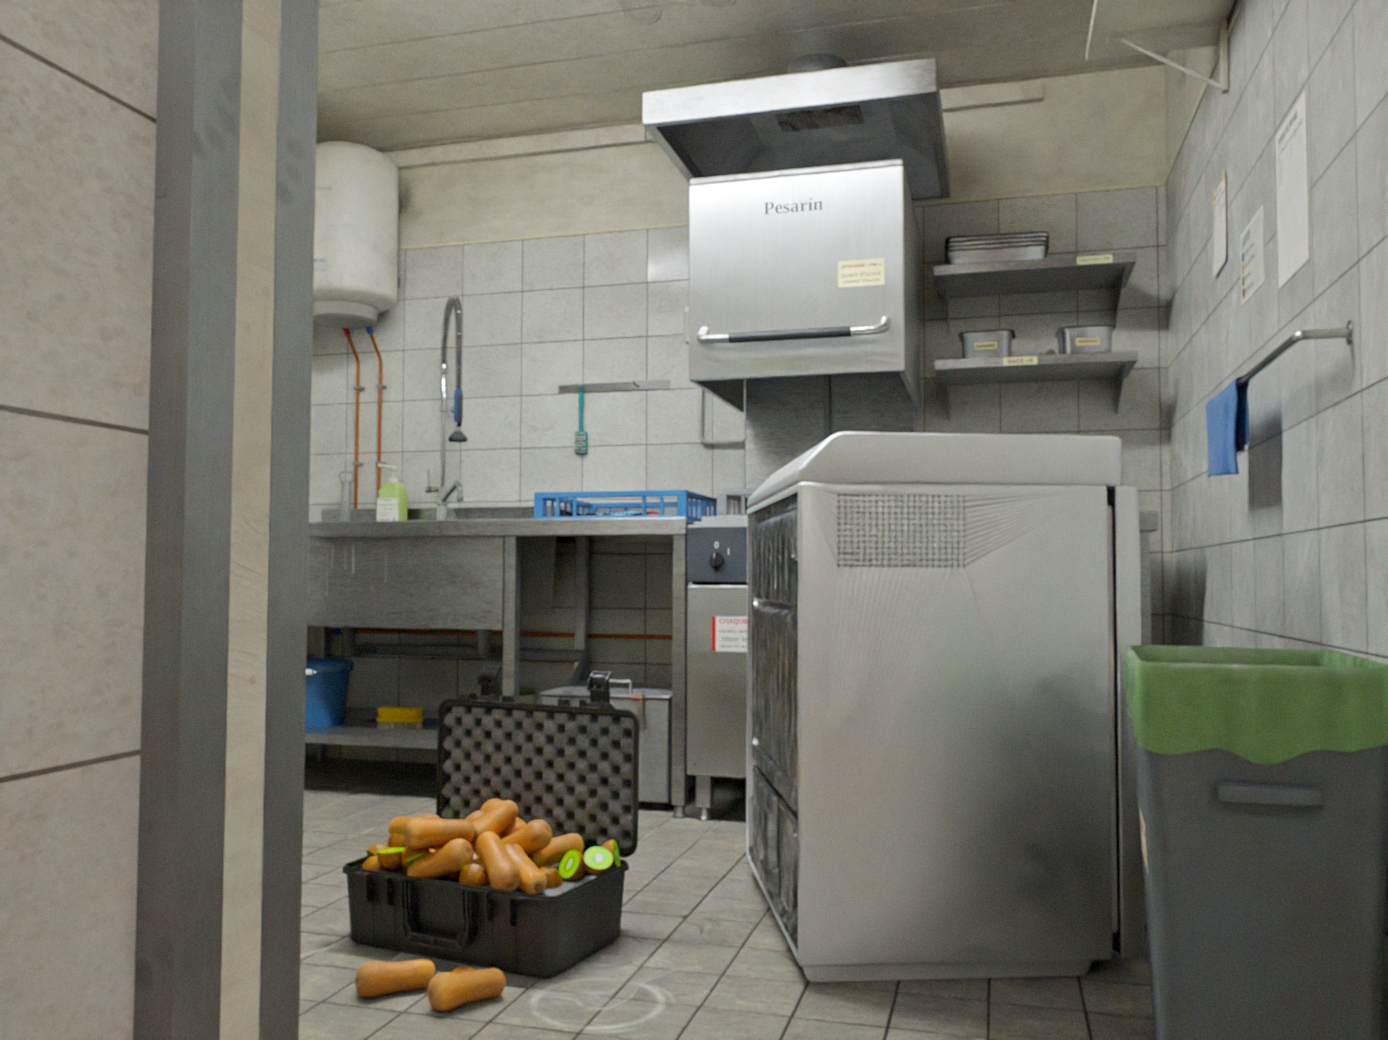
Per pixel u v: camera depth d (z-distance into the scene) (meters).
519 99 3.898
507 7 3.270
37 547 0.615
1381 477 1.599
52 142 0.627
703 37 3.446
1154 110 3.624
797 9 3.275
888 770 1.933
